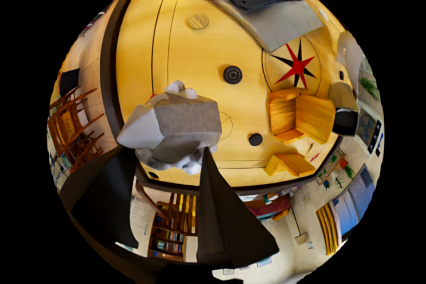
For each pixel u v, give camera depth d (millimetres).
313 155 266
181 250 1149
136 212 1729
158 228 1479
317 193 1232
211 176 52
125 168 50
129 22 64
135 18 63
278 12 62
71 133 308
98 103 709
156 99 54
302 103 147
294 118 181
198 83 155
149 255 751
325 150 260
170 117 52
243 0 55
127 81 138
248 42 117
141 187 436
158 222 1704
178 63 135
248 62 136
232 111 183
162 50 119
